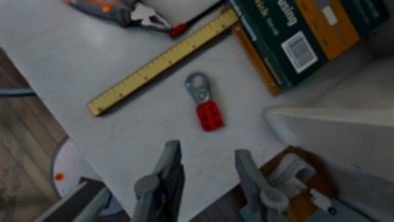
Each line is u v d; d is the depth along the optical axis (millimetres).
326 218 748
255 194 94
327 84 311
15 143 1009
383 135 126
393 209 534
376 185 537
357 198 667
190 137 289
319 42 259
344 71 314
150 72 264
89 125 272
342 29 262
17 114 1005
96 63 270
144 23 256
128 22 258
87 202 665
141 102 279
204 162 293
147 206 78
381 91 225
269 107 297
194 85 287
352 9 263
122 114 277
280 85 283
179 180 129
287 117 232
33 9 259
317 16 258
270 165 726
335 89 307
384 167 142
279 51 253
